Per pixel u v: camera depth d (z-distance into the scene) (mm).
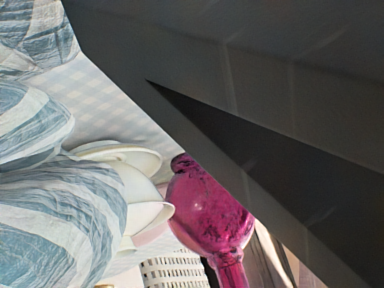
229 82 62
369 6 53
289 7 58
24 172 240
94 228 217
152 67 76
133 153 481
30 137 208
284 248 2795
